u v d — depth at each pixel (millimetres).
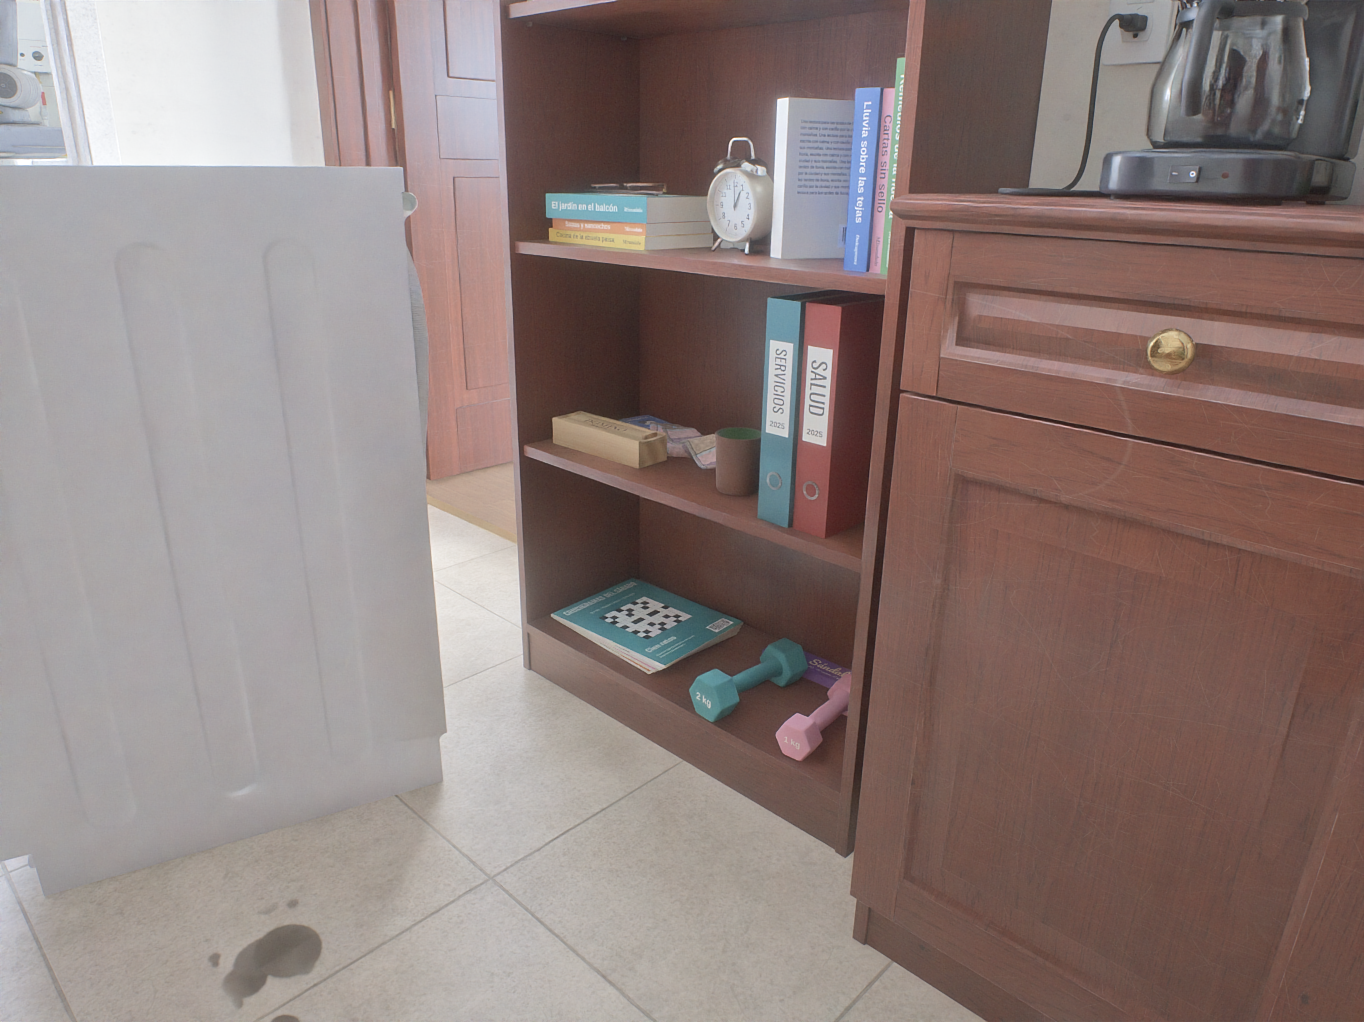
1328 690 671
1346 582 649
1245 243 631
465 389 2699
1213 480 689
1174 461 705
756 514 1253
